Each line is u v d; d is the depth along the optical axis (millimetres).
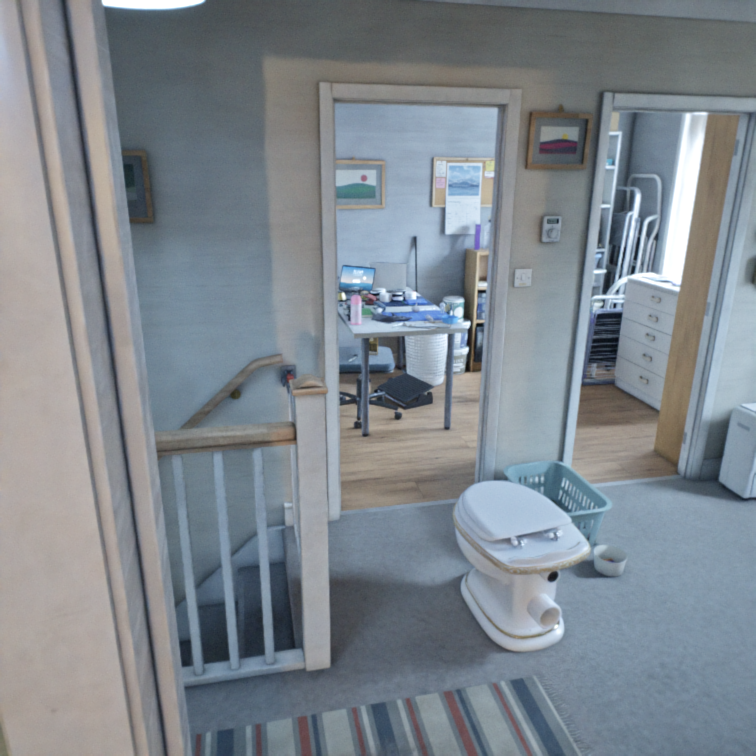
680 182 4948
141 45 2366
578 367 3207
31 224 238
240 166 2574
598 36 2721
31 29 225
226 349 2799
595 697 2122
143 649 340
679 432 3743
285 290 2773
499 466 3308
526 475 3284
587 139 2829
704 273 3460
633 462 3832
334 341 2886
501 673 2221
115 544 295
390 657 2290
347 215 5148
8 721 295
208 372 2814
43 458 265
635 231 5226
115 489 297
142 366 328
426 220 5303
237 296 2736
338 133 4934
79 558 284
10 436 257
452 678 2197
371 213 5185
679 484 3567
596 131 2852
